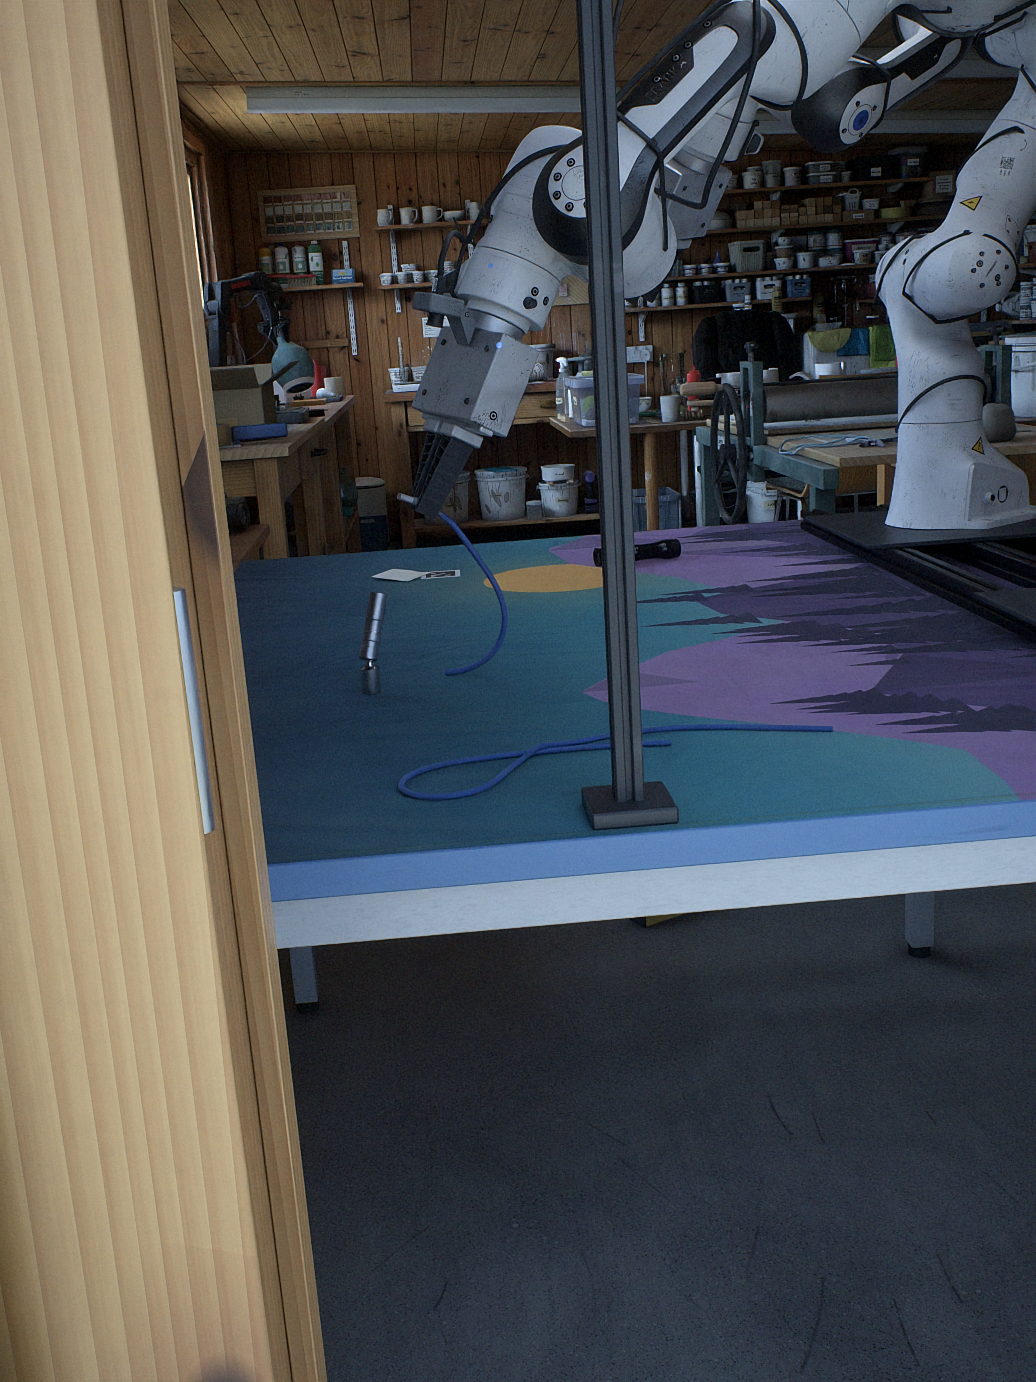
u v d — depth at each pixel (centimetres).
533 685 131.9
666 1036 220.8
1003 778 97.7
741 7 114.5
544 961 249.9
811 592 166.5
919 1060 208.9
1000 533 177.4
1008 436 257.1
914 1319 155.7
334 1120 203.4
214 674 53.5
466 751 112.5
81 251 39.9
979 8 117.7
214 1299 48.9
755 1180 182.6
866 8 117.2
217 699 53.8
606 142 83.8
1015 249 174.3
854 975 236.8
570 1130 196.8
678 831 92.2
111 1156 46.4
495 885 93.4
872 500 787.6
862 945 247.7
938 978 233.8
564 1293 163.7
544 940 258.4
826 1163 185.2
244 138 677.1
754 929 257.1
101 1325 47.7
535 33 448.9
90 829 43.7
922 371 180.9
